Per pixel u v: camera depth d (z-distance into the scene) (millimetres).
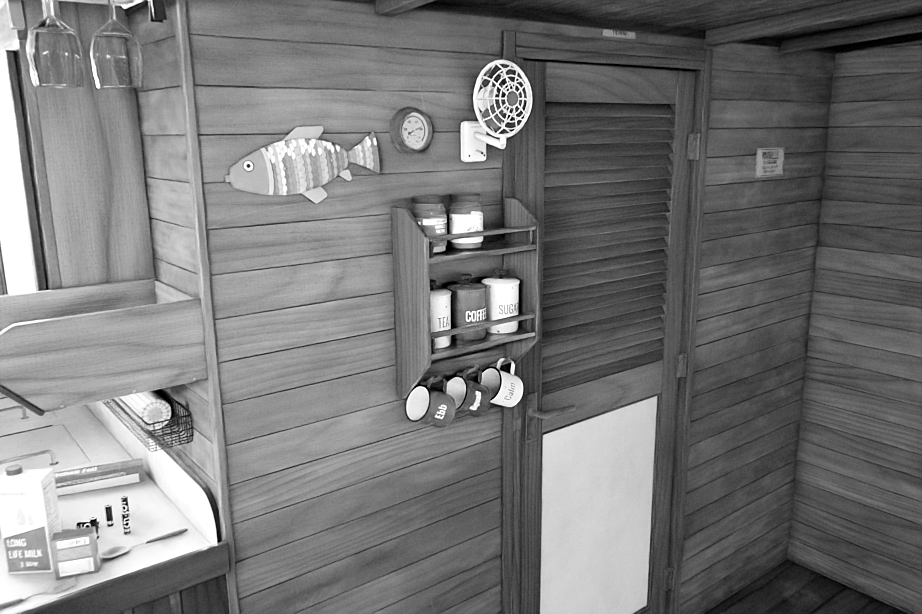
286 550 1694
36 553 1527
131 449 2076
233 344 1534
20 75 1503
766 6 1967
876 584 2949
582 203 2111
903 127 2634
